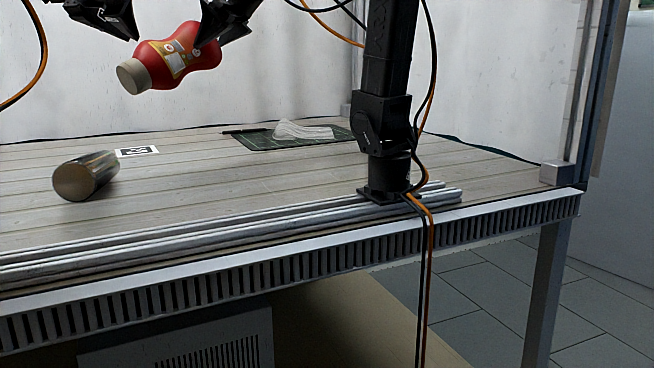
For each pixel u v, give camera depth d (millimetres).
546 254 845
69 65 1138
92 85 1177
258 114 1363
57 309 450
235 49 1281
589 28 726
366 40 606
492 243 2332
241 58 1293
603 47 726
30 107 1139
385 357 1175
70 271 487
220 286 522
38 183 810
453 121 1151
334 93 1448
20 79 1114
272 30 1318
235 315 878
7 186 795
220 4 709
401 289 1922
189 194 746
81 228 617
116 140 1143
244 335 899
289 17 1321
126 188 779
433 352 1192
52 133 1164
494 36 982
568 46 819
